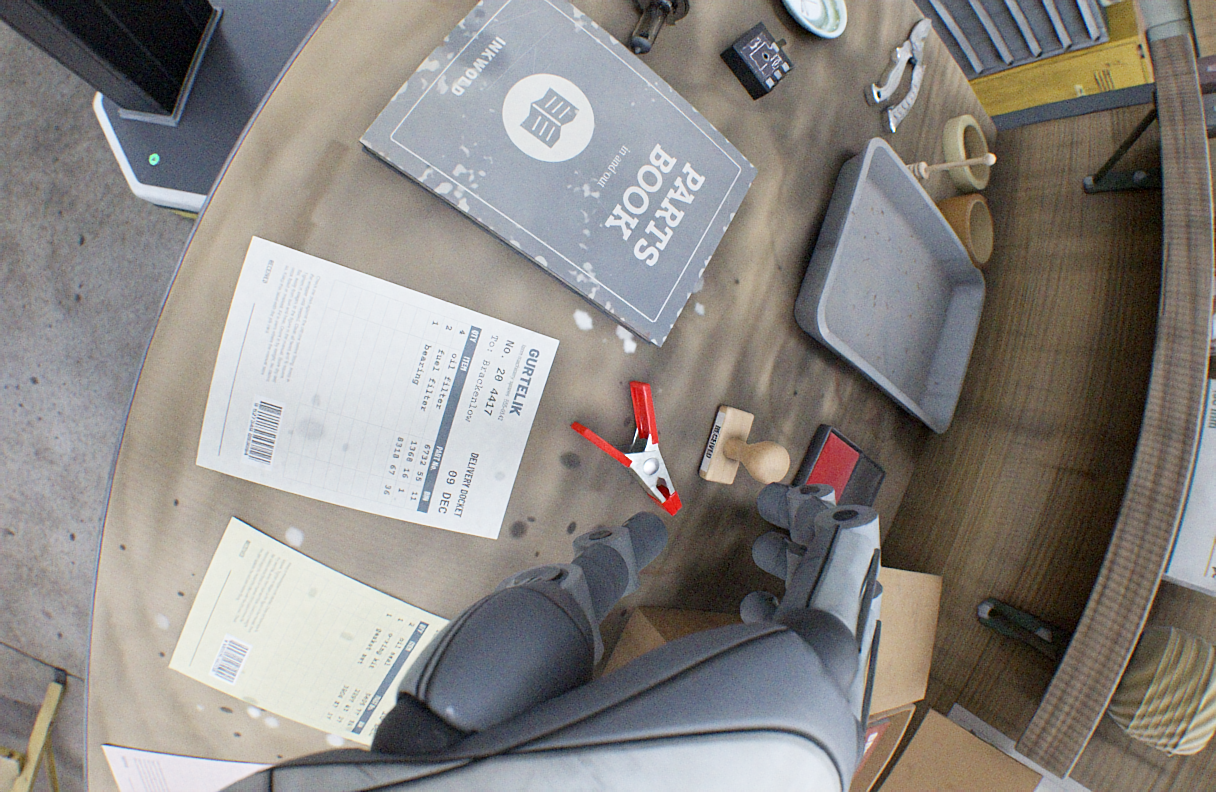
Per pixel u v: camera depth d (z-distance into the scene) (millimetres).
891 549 510
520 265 301
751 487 406
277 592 255
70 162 649
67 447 717
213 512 235
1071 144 447
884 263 447
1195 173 217
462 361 293
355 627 279
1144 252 339
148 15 407
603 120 292
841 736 55
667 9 289
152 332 210
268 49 637
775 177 379
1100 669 191
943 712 360
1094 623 209
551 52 272
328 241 250
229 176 219
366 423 272
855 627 74
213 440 231
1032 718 213
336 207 249
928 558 463
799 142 386
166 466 220
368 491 276
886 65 433
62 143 630
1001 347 480
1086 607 219
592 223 299
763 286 385
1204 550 177
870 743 307
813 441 430
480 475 306
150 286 787
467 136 259
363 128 249
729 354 378
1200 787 140
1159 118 250
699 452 377
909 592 316
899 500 521
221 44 596
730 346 377
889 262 451
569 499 335
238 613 244
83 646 730
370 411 272
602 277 306
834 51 396
